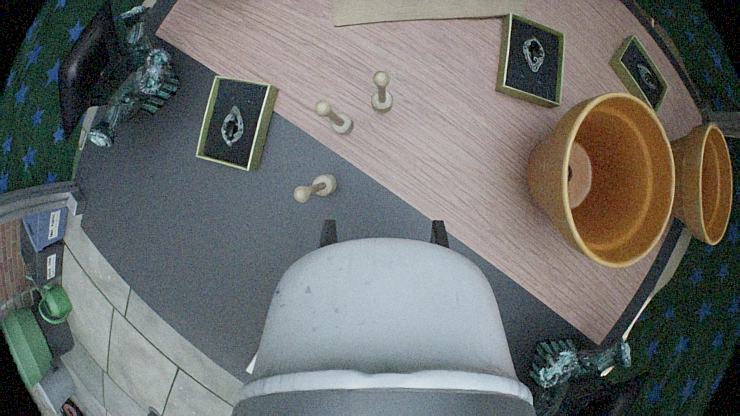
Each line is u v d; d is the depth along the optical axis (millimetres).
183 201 348
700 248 288
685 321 241
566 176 197
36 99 199
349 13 305
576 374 267
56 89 235
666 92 270
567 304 343
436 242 119
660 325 288
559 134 211
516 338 353
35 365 696
